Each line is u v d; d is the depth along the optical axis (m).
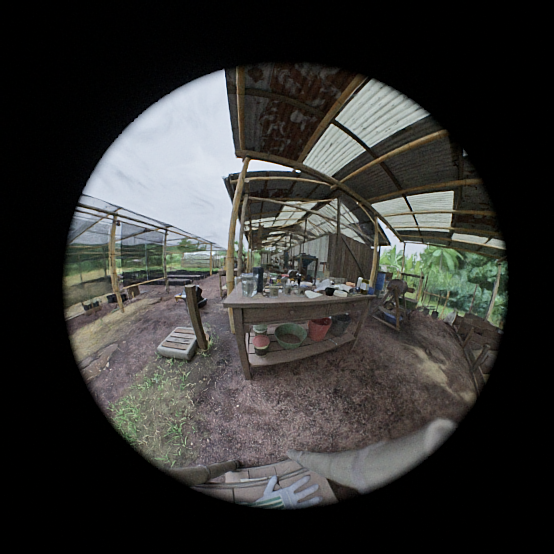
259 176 1.508
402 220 1.606
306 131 0.487
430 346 0.655
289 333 1.143
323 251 3.311
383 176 0.775
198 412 0.280
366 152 0.532
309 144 0.631
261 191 2.084
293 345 0.851
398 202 1.133
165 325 0.965
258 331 0.935
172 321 1.112
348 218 3.400
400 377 0.496
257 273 0.688
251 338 0.992
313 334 1.027
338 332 1.080
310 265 4.175
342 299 0.730
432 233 1.191
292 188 2.111
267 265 14.570
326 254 3.163
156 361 0.450
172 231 2.053
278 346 0.926
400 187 0.746
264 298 0.610
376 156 0.499
